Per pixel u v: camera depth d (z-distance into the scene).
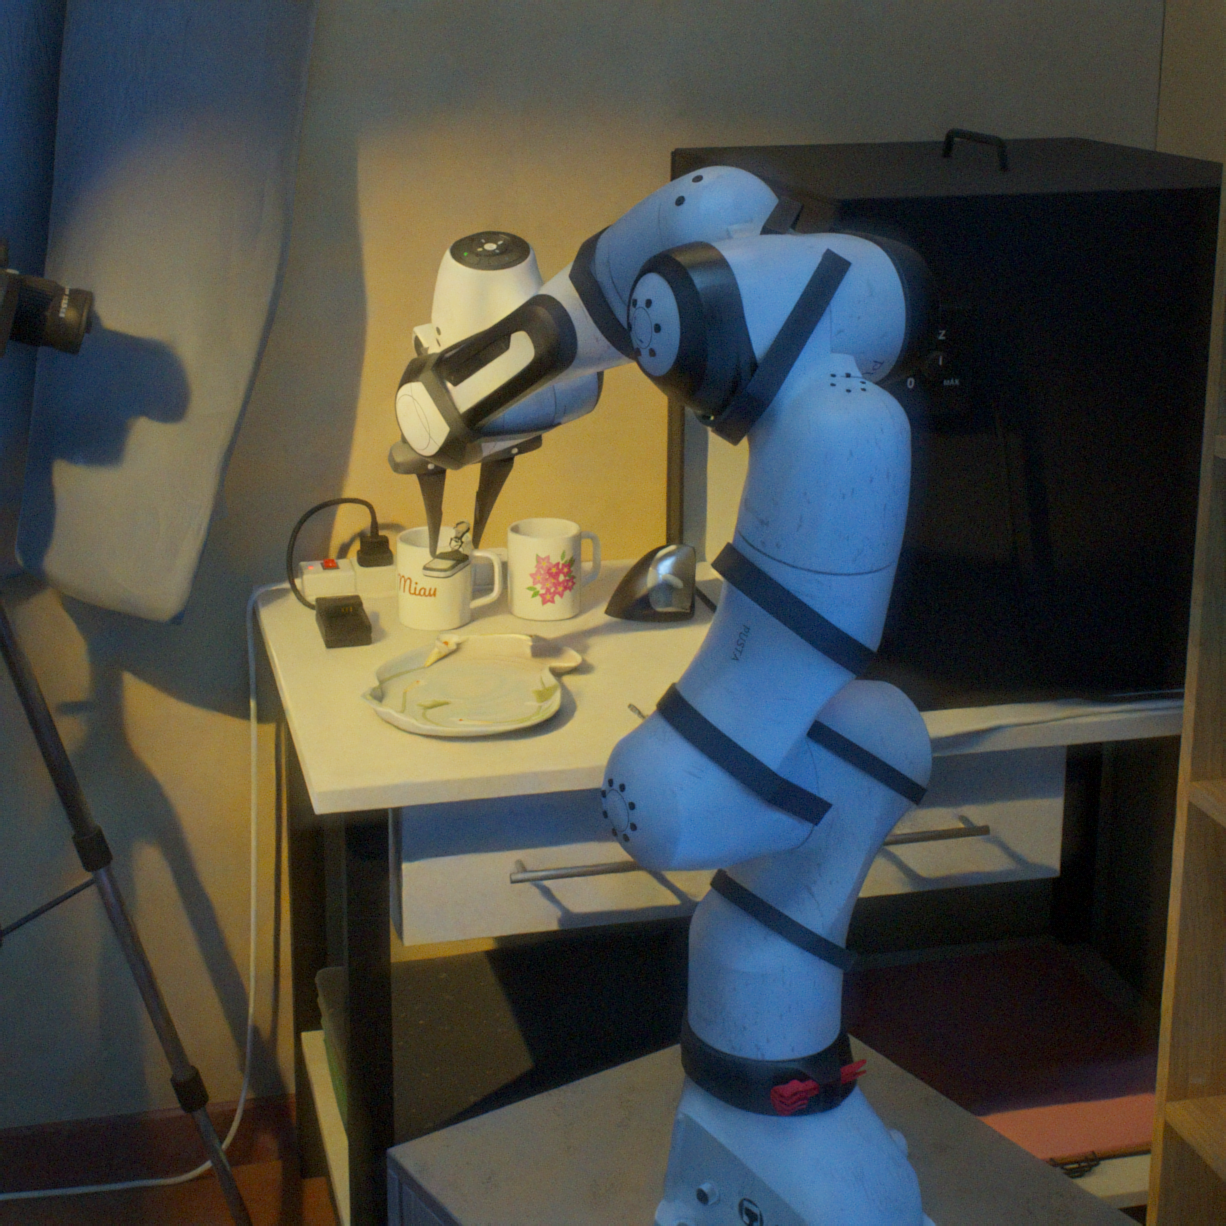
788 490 1.278
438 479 1.864
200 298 2.059
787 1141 1.390
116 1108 2.441
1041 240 1.848
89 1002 2.404
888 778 1.394
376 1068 1.863
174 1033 2.081
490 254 1.695
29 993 2.386
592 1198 1.481
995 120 2.404
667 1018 2.216
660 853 1.338
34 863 2.353
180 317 2.054
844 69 2.351
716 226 1.376
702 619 2.200
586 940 2.394
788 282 1.294
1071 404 1.890
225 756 2.374
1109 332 1.882
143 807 2.366
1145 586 1.949
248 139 2.063
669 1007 2.240
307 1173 2.448
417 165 2.271
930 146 2.273
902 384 1.826
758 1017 1.398
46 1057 2.408
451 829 1.829
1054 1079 2.269
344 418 2.316
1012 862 1.961
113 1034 2.419
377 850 1.816
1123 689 1.969
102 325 2.044
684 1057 1.451
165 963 2.414
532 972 2.319
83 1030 2.410
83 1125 2.427
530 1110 1.594
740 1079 1.405
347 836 1.808
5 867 2.347
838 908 1.398
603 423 2.383
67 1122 2.426
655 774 1.334
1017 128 2.412
